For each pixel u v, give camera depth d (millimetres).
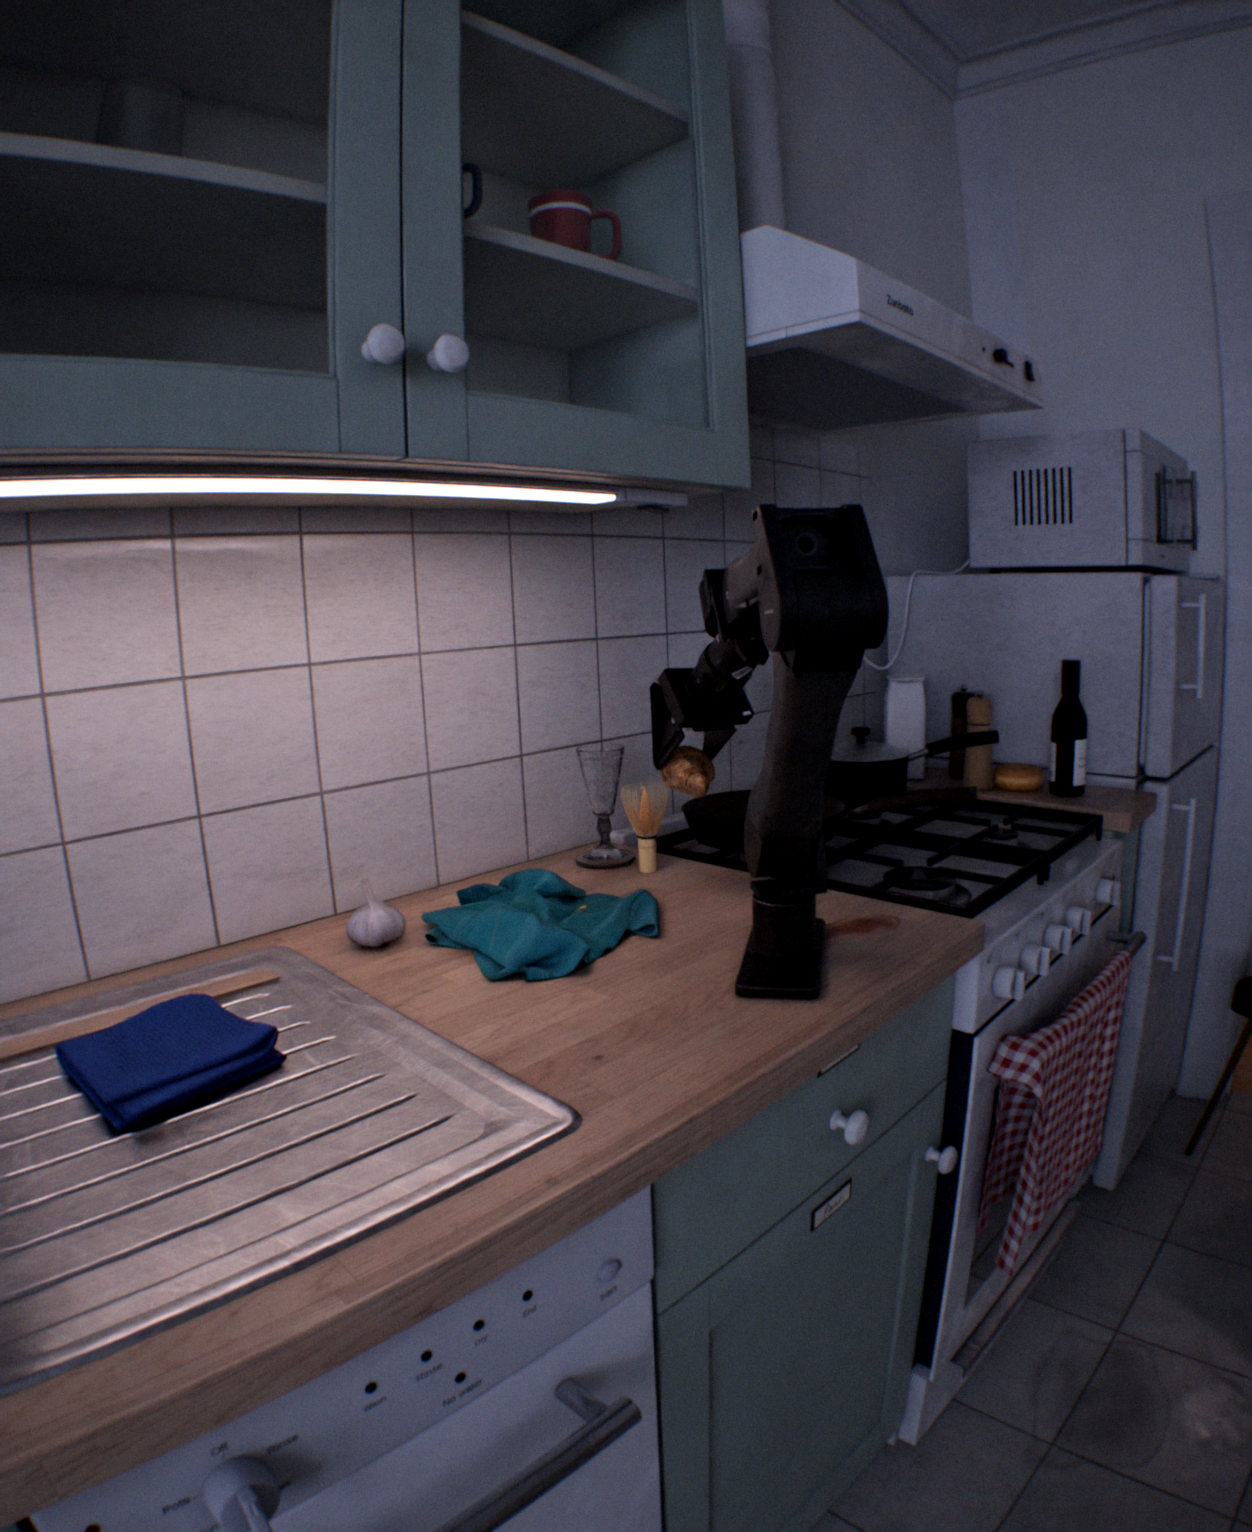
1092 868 1248
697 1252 681
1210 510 1826
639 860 1191
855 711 1839
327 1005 799
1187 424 1821
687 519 1420
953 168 2027
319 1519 436
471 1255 474
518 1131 588
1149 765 1514
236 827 953
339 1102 637
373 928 926
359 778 1060
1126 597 1494
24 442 512
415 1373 477
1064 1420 1160
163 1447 344
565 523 1243
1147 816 1457
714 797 1437
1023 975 982
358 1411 449
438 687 1126
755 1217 736
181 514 868
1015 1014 1055
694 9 896
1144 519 1498
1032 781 1549
